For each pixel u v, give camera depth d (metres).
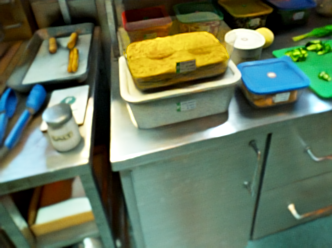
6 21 0.993
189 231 0.882
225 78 0.670
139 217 0.771
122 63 0.736
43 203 0.795
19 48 0.975
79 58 0.918
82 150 0.582
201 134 0.655
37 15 1.082
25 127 0.647
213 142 0.656
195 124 0.685
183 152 0.644
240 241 1.016
